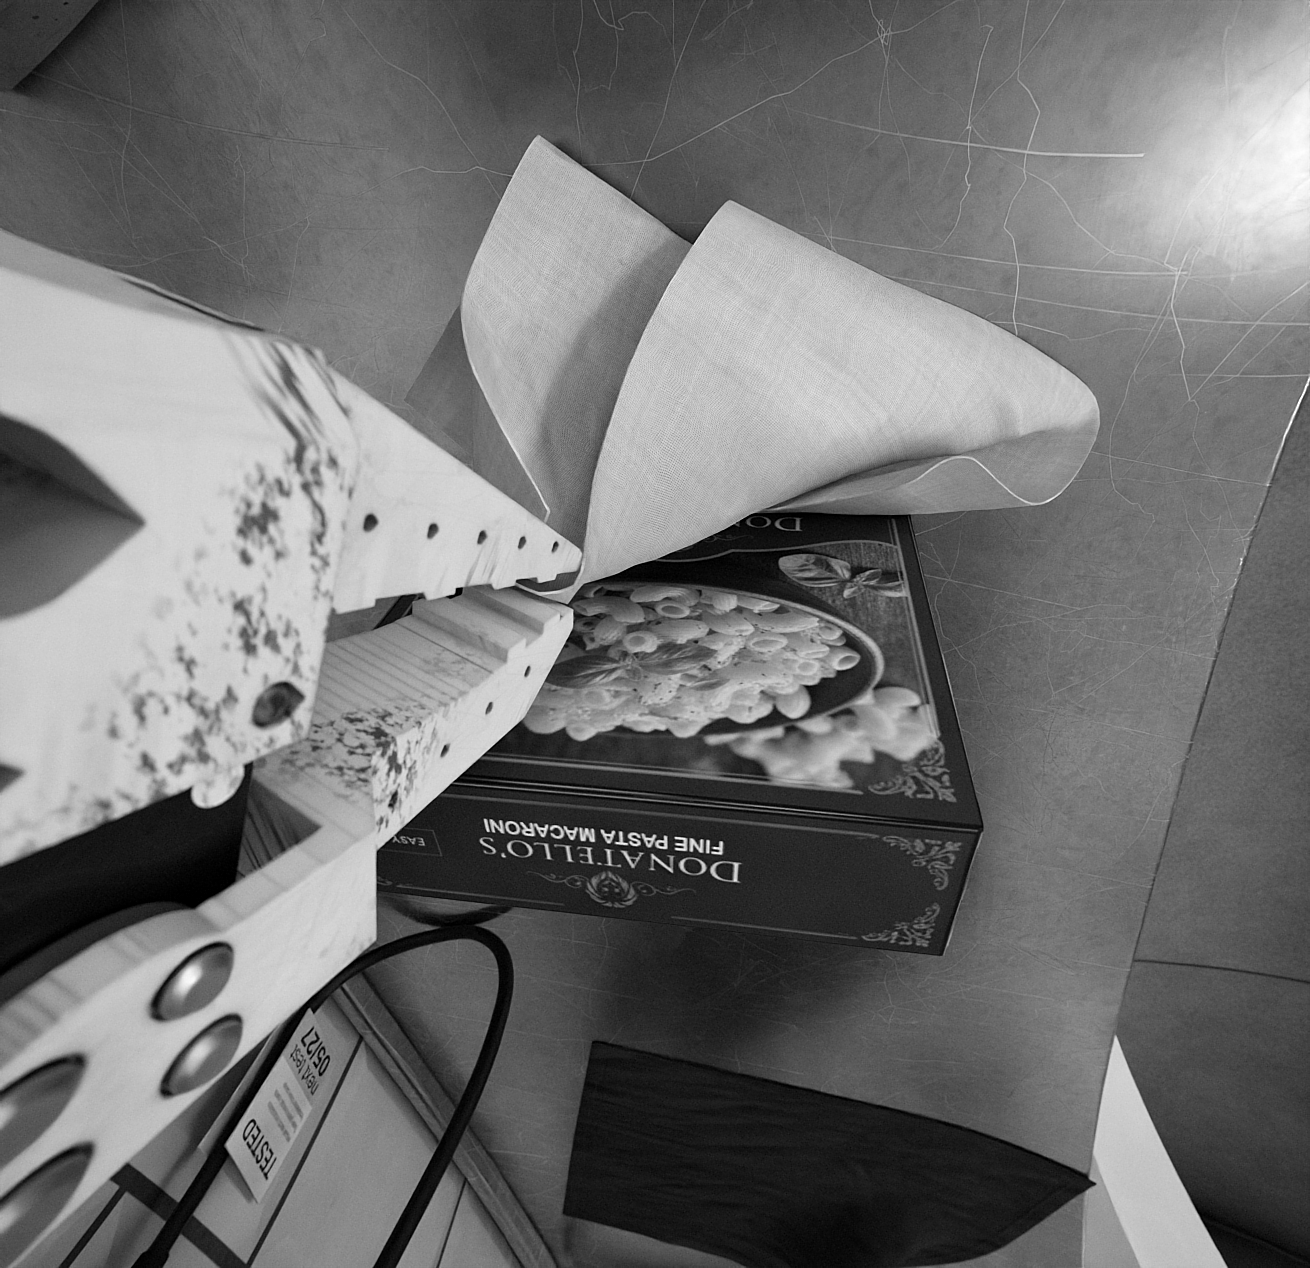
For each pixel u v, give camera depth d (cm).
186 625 5.4
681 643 16.9
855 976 37.7
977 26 16.8
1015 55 17.0
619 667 16.3
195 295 22.9
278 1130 36.3
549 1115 52.7
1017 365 18.7
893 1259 51.9
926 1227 52.0
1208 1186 216.8
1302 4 16.7
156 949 5.9
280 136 20.1
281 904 6.9
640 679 15.9
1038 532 23.1
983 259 19.2
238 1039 6.9
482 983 43.7
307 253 21.6
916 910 13.9
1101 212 18.3
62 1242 31.8
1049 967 35.0
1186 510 22.0
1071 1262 50.8
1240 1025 178.3
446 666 10.8
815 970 37.9
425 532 8.3
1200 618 23.9
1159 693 25.7
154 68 19.9
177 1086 6.6
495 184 19.9
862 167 18.5
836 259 17.5
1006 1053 39.7
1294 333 19.3
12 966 5.8
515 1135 55.7
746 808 13.1
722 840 13.6
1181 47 16.8
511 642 11.2
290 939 7.2
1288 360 19.6
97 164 21.4
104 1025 5.7
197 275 22.5
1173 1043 187.0
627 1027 44.0
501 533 9.7
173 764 5.7
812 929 14.7
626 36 17.7
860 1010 39.4
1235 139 17.5
